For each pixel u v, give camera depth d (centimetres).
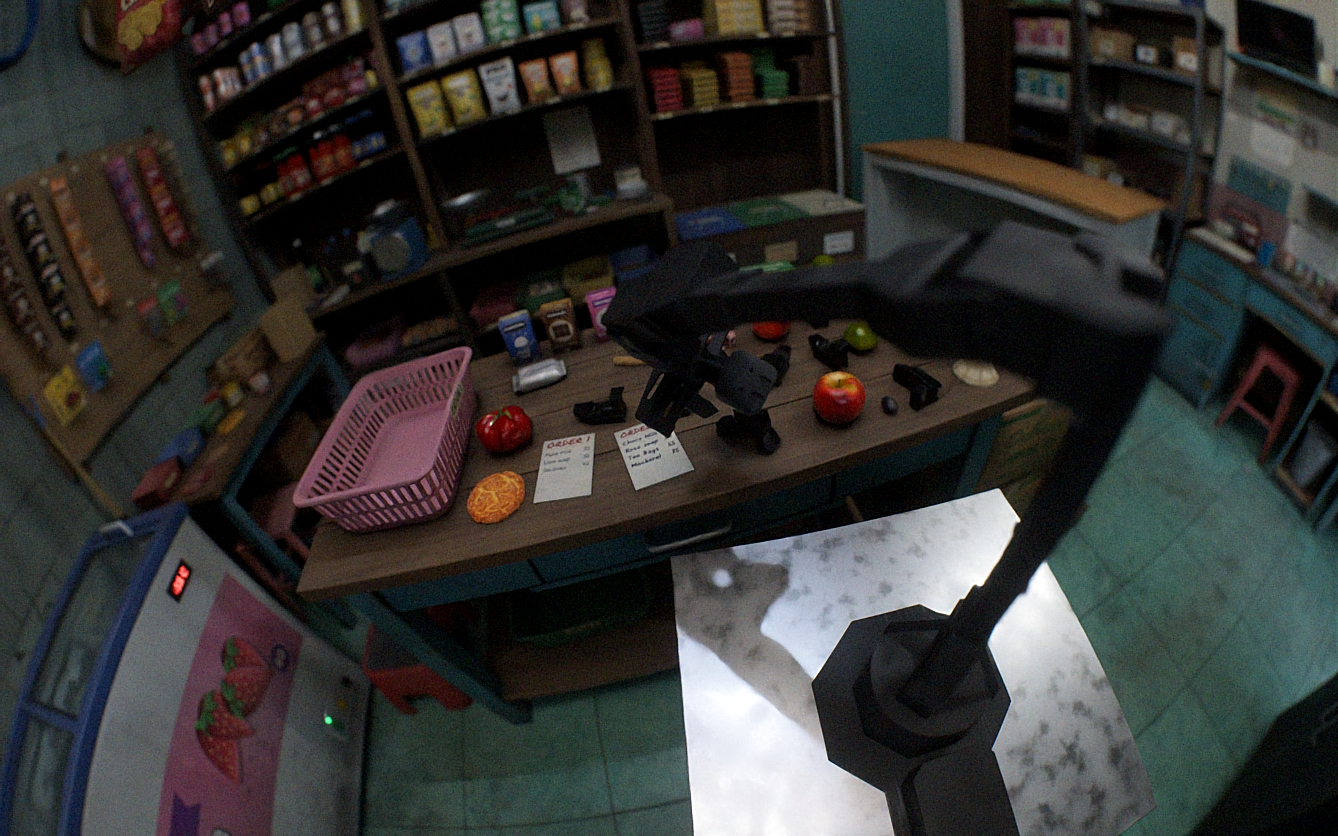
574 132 190.9
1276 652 50.7
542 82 160.4
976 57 190.9
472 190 196.1
